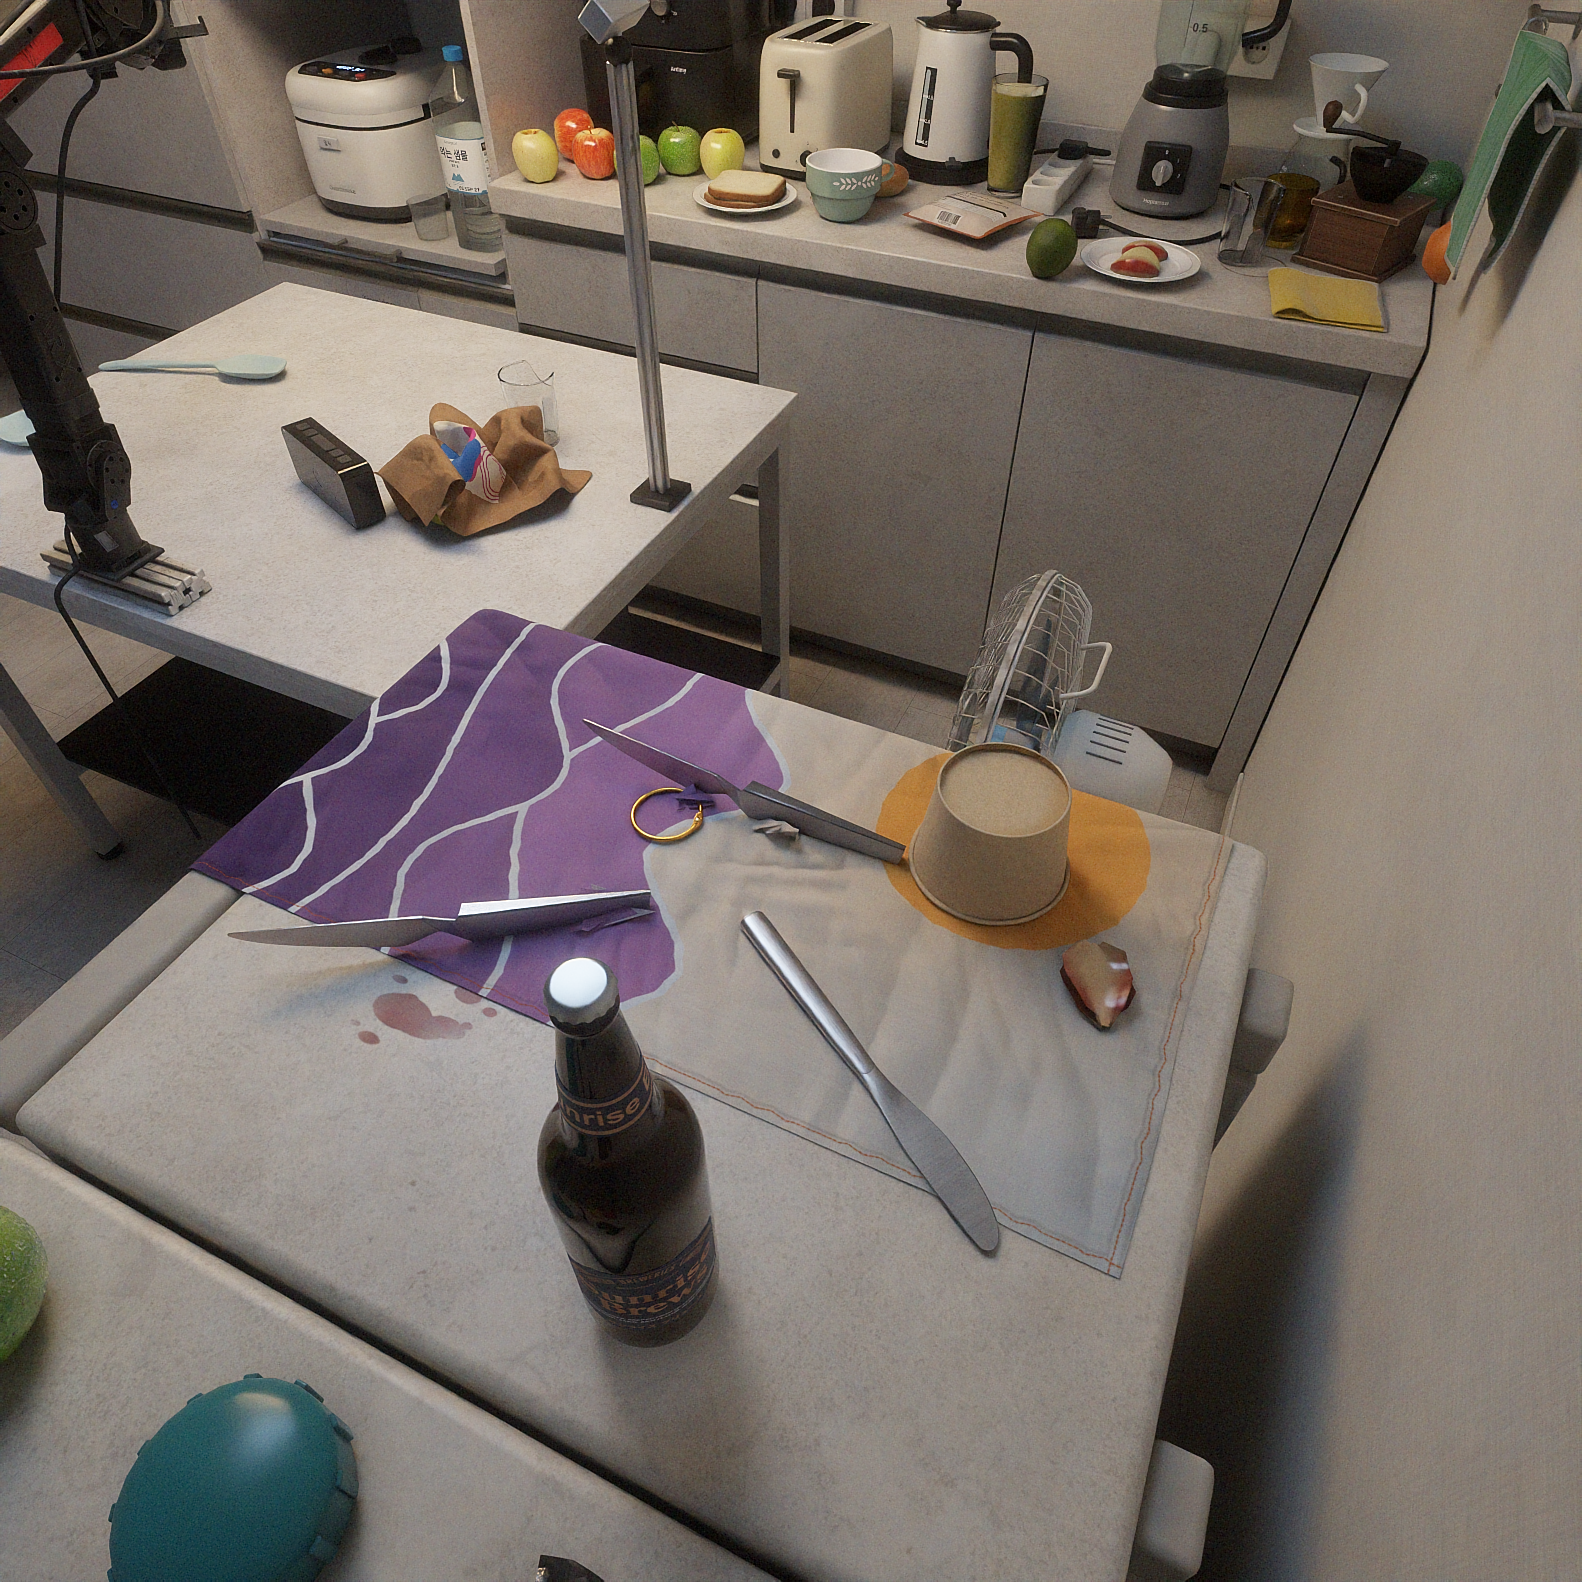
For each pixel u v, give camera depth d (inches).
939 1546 16.20
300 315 70.70
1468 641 28.10
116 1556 14.98
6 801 78.01
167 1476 15.47
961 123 69.18
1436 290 59.77
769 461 65.16
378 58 78.36
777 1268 19.03
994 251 63.00
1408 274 60.89
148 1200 20.02
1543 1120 15.33
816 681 87.94
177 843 75.29
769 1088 21.43
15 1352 18.00
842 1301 18.64
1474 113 65.55
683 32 68.59
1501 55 63.33
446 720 28.97
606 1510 16.49
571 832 26.17
